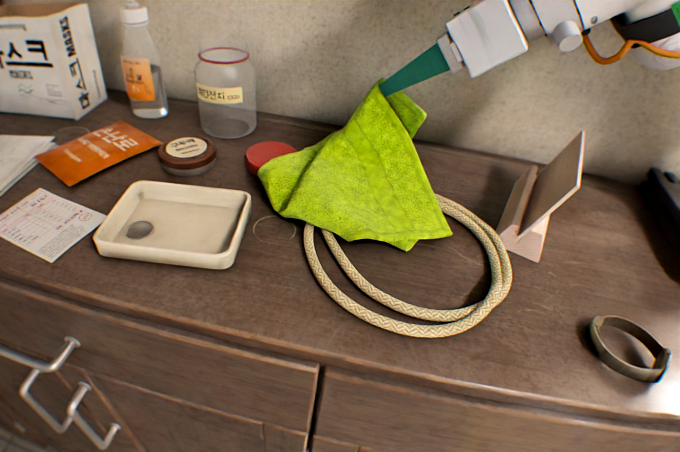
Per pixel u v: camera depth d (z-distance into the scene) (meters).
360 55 0.527
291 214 0.390
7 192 0.403
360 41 0.515
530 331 0.328
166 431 0.504
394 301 0.327
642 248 0.432
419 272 0.370
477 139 0.570
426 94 0.543
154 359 0.347
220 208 0.409
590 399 0.281
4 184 0.406
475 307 0.330
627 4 0.258
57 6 0.508
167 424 0.482
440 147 0.568
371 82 0.548
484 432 0.314
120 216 0.377
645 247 0.434
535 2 0.274
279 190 0.414
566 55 0.469
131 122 0.544
